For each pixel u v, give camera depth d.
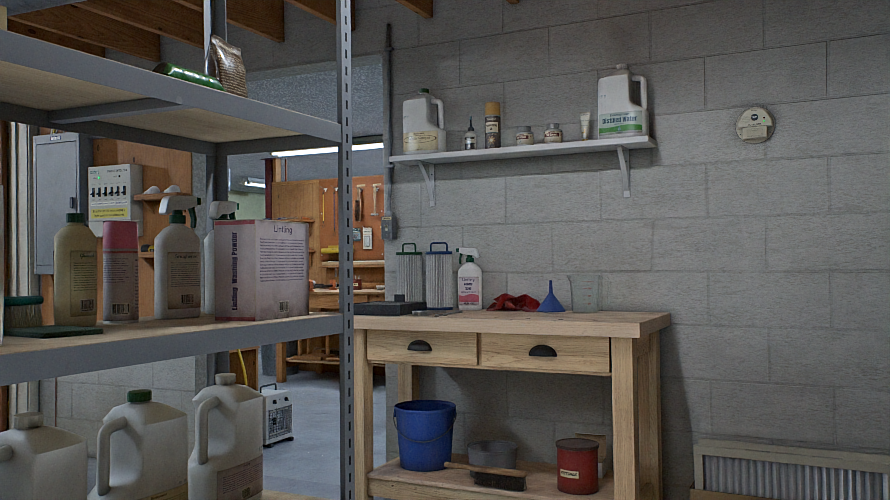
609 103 2.972
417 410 3.260
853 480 2.602
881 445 2.700
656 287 3.030
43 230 4.417
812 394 2.791
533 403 3.247
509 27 3.307
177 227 1.650
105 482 1.461
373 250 7.413
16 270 4.551
